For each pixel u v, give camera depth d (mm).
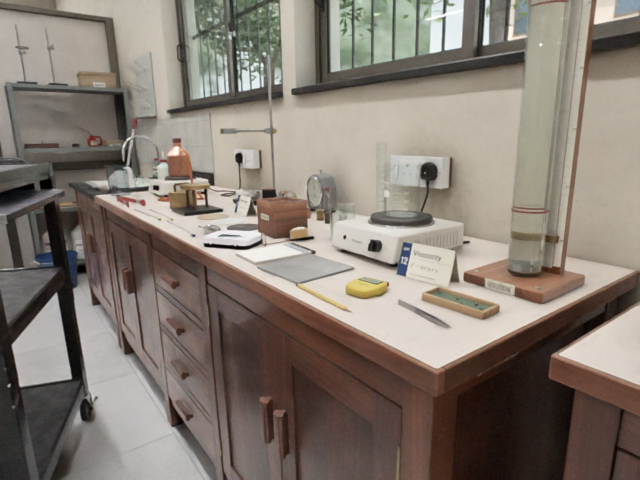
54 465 1357
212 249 1126
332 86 1577
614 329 640
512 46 1196
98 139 3964
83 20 3730
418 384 560
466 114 1189
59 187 3849
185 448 1661
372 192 1535
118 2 3620
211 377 1281
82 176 3941
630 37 846
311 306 744
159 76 3101
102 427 1786
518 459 872
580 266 946
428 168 1236
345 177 1639
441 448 615
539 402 882
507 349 626
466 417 718
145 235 1625
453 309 717
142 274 1802
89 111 3880
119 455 1627
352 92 1535
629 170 904
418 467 623
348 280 874
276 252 1057
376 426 691
